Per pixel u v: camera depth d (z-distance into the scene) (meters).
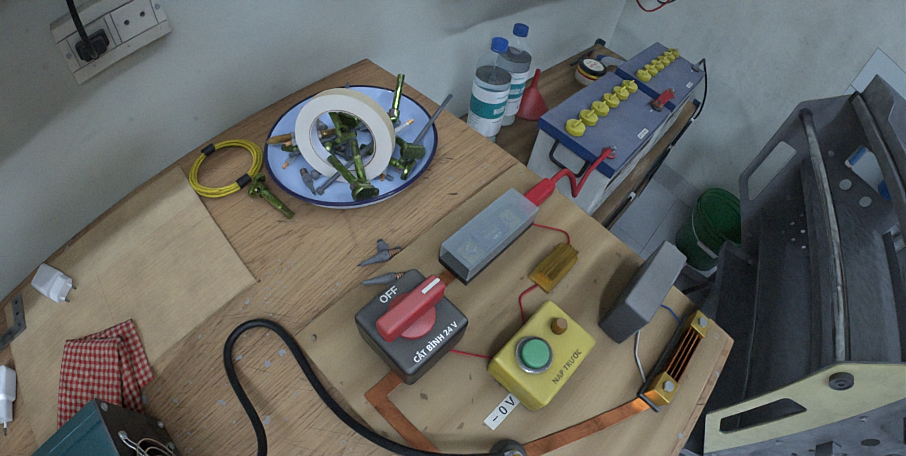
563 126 0.688
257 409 0.319
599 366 0.357
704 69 1.070
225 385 0.326
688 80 0.871
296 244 0.415
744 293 0.941
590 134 0.685
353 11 0.533
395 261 0.399
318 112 0.393
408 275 0.340
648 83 0.823
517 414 0.328
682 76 0.877
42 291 0.313
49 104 0.276
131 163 0.413
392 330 0.282
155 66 0.361
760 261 0.778
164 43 0.352
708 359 0.368
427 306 0.304
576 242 0.432
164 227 0.403
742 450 0.548
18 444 0.239
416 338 0.307
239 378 0.332
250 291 0.380
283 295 0.382
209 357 0.337
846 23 0.694
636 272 0.405
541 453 0.309
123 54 0.299
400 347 0.306
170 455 0.259
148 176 0.447
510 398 0.335
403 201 0.459
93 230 0.388
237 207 0.433
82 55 0.244
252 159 0.475
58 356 0.300
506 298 0.388
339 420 0.324
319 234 0.424
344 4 0.512
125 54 0.301
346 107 0.386
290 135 0.459
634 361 0.362
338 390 0.325
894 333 0.493
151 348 0.327
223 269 0.384
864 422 0.321
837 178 0.662
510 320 0.376
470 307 0.380
